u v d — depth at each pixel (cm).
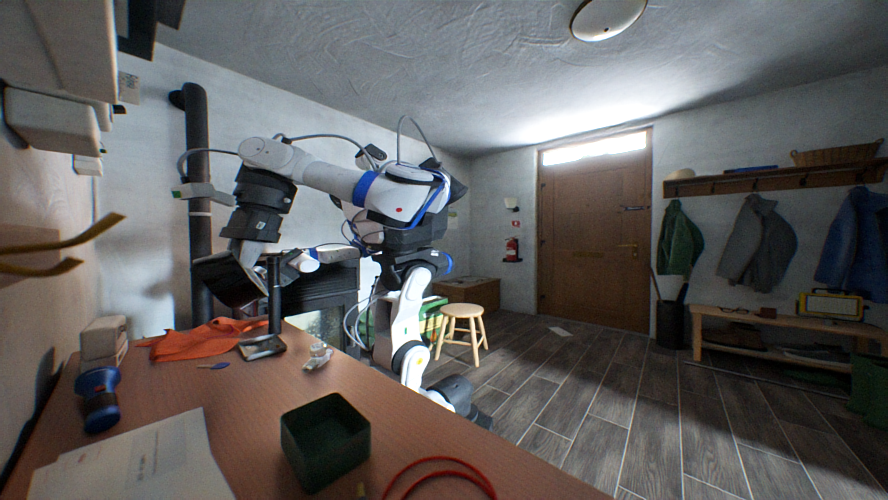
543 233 288.5
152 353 50.5
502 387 152.4
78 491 24.0
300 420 30.9
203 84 147.1
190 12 116.2
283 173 43.1
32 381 35.9
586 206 260.4
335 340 155.8
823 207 168.0
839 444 110.1
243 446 29.2
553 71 157.4
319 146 195.9
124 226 126.7
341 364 47.9
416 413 34.6
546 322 266.6
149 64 131.9
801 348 166.0
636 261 236.1
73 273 62.0
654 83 169.7
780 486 91.8
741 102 189.1
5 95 30.4
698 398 141.5
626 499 87.5
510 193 305.1
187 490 24.0
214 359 50.0
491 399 141.2
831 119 165.1
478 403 137.9
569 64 150.9
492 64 150.9
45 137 34.4
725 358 187.4
